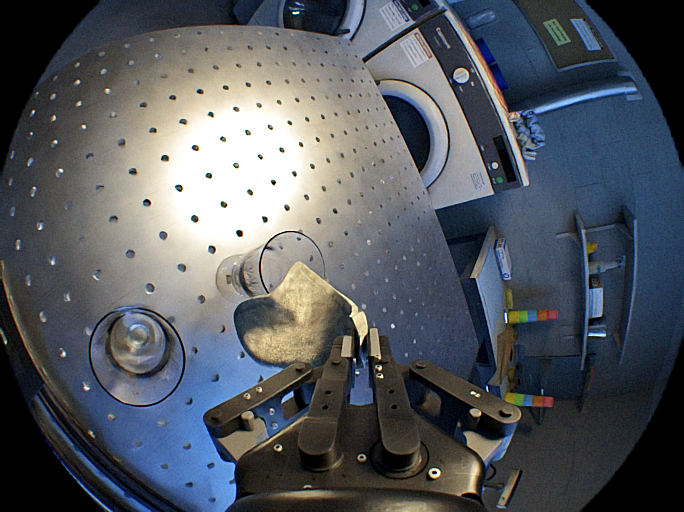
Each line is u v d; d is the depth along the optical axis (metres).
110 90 0.236
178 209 0.313
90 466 0.136
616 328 1.135
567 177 1.076
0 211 0.092
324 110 0.545
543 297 1.477
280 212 0.431
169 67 0.304
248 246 0.382
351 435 0.078
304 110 0.502
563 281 1.336
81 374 0.186
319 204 0.494
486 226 1.543
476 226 1.587
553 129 1.010
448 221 1.700
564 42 0.684
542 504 0.879
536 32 0.758
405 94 0.820
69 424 0.132
